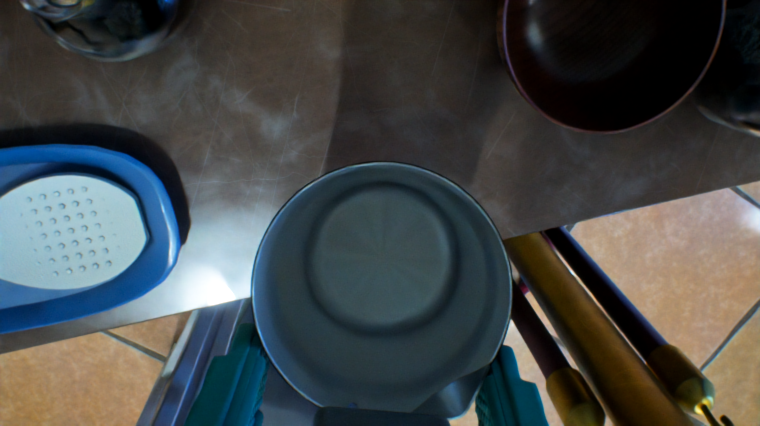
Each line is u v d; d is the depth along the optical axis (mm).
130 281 409
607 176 421
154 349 1325
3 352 431
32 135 388
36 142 390
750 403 1468
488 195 420
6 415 1350
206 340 677
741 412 1474
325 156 404
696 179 426
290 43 382
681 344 1407
